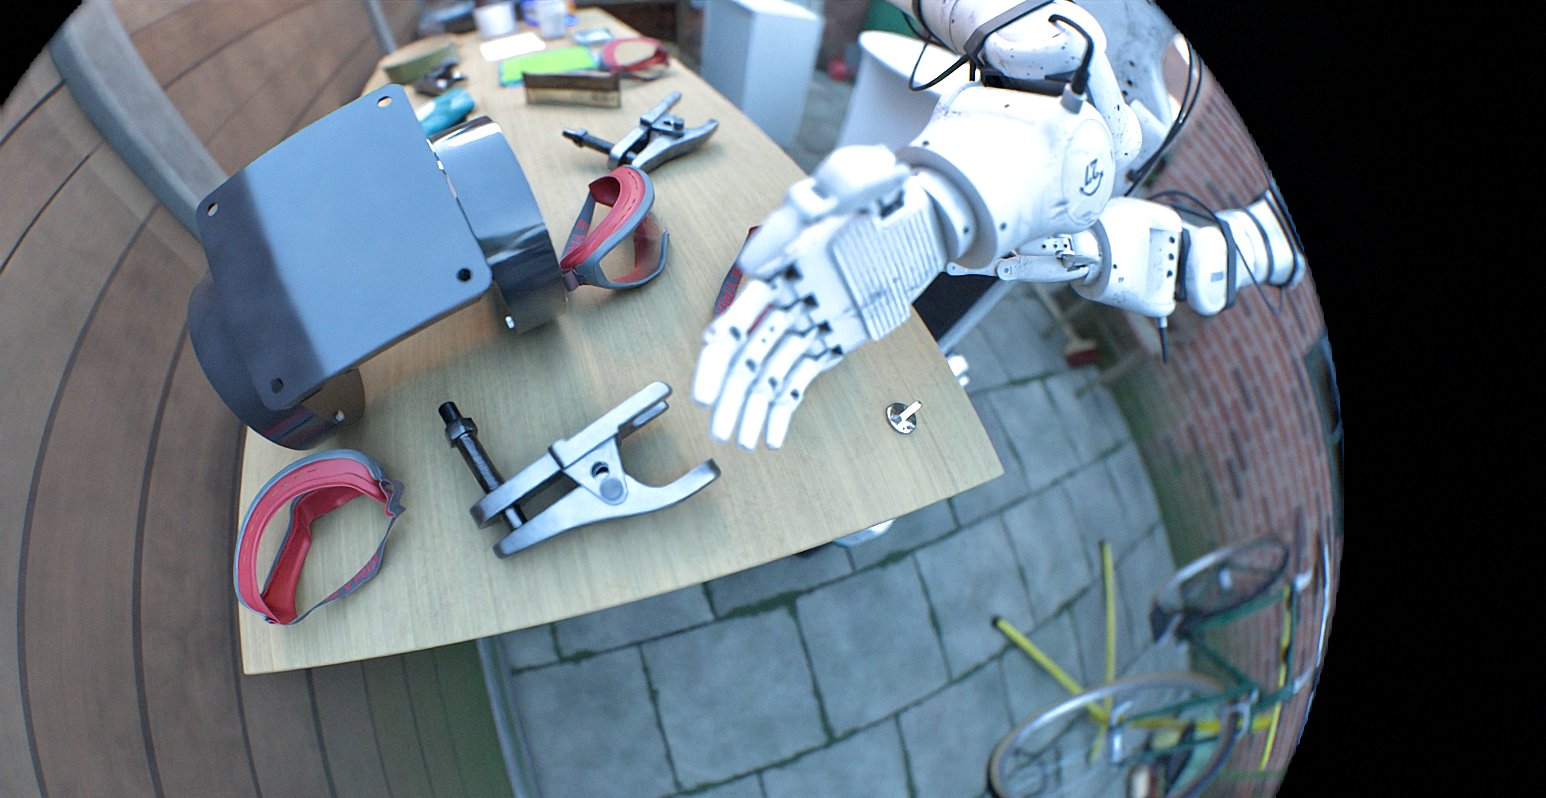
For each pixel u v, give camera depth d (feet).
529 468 0.869
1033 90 0.285
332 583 0.954
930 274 0.530
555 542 0.956
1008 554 3.374
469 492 1.008
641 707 3.262
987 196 0.371
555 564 0.940
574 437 0.830
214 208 0.939
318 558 0.978
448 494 1.010
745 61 4.376
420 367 1.144
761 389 0.657
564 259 1.051
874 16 4.983
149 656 0.635
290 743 1.028
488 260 0.728
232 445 1.150
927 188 0.435
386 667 1.776
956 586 3.343
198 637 0.827
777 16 3.408
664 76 1.774
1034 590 3.216
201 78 0.694
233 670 0.919
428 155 0.564
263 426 0.730
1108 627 2.771
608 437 0.826
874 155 0.357
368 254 0.588
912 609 3.326
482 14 2.194
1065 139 0.249
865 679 3.176
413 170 0.566
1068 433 3.738
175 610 0.772
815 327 0.631
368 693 1.568
